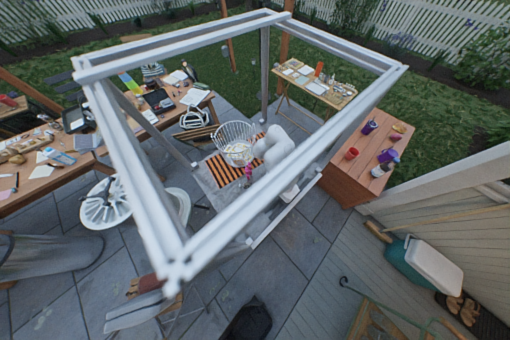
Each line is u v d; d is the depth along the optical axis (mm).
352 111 350
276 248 1456
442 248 1222
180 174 1837
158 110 1295
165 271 175
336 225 1586
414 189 1033
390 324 918
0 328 1124
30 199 997
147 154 1962
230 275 1335
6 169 1008
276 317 1203
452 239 1109
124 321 730
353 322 929
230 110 2477
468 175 771
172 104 1403
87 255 1275
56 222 1514
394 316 1229
